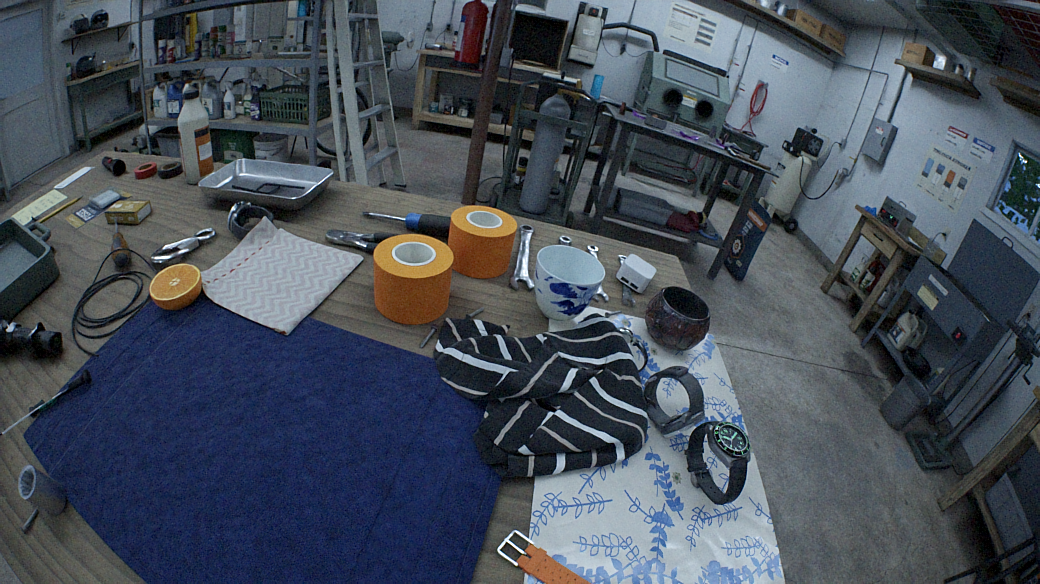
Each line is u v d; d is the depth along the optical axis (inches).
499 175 129.75
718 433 12.01
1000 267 51.02
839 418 64.55
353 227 22.89
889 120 99.43
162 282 13.44
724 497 11.28
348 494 10.39
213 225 20.11
